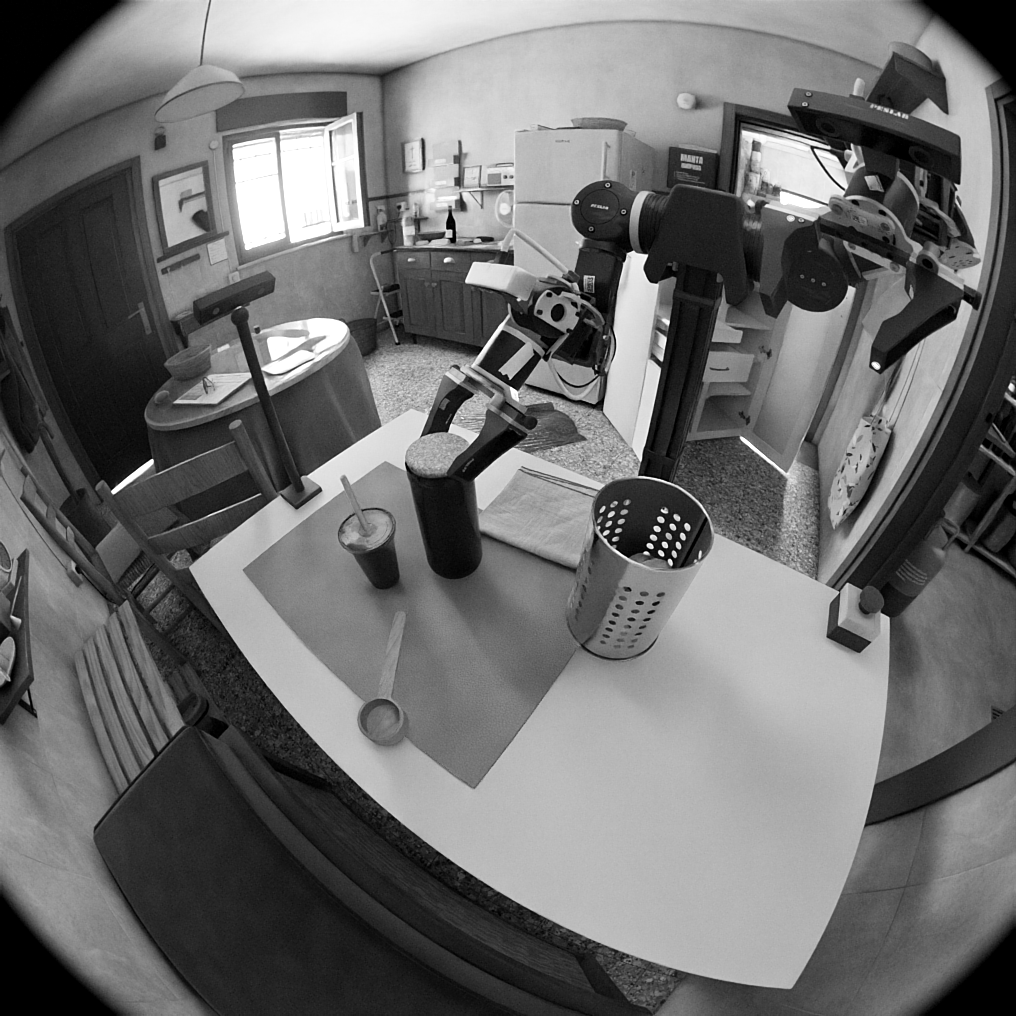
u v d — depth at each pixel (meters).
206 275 1.874
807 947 0.151
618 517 0.440
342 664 0.429
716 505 1.755
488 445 0.391
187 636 1.185
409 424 0.814
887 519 0.935
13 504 0.604
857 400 1.537
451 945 0.344
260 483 0.669
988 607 1.150
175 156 1.143
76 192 0.672
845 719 0.353
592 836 0.300
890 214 0.125
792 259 0.201
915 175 0.107
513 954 0.412
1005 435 1.111
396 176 2.587
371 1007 0.180
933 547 0.924
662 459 0.681
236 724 0.978
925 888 0.147
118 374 1.611
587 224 0.484
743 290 0.419
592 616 0.405
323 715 0.384
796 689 0.396
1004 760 0.159
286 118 1.588
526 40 1.364
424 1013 0.186
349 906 0.309
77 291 1.079
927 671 1.012
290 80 1.371
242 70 0.977
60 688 0.469
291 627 0.460
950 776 0.260
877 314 1.012
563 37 1.271
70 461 1.446
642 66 1.257
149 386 1.857
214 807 0.356
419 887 0.555
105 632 0.702
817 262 0.334
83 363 1.330
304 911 0.277
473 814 0.318
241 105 1.242
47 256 0.739
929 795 0.282
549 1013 0.218
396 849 0.745
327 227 2.596
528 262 1.963
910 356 0.940
